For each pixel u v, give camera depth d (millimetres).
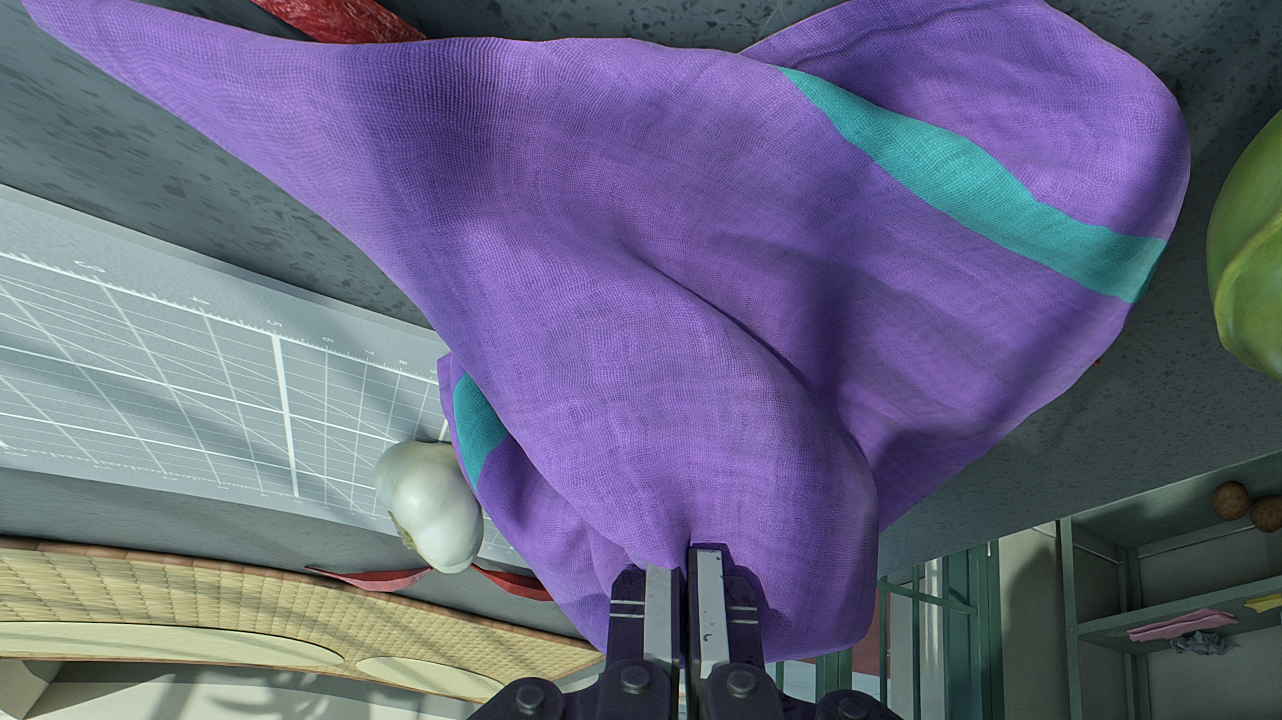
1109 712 2501
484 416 134
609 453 144
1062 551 2393
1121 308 171
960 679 2091
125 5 89
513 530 141
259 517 253
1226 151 151
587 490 142
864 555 187
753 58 114
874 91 127
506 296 110
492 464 137
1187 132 132
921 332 186
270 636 404
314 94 86
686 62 106
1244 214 124
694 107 114
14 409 180
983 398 207
